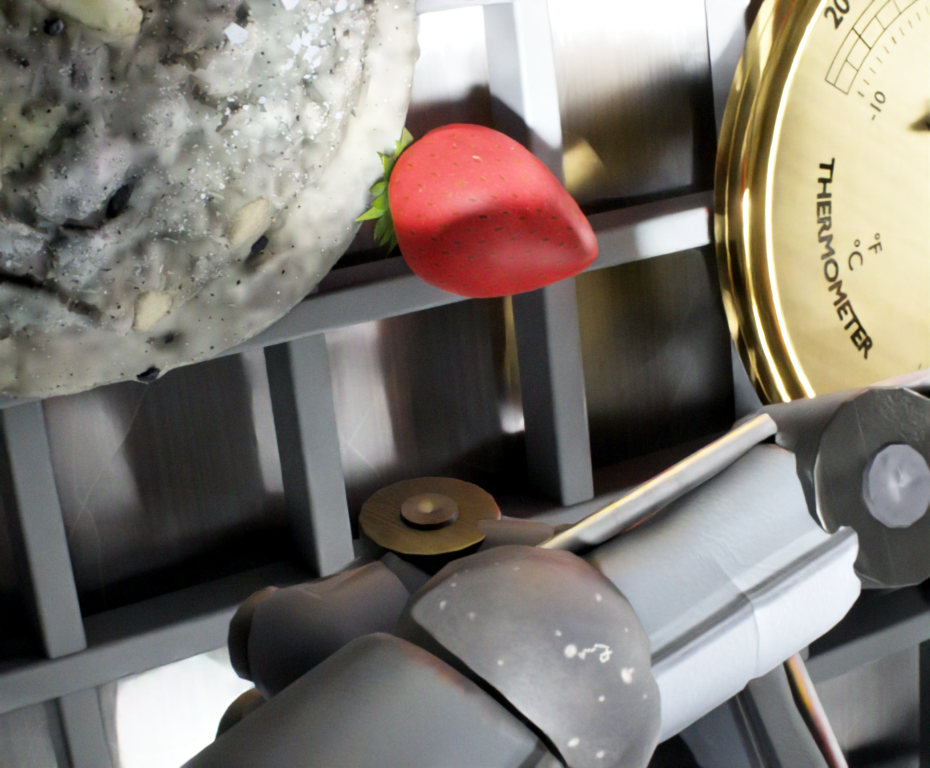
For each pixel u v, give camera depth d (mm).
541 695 100
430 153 214
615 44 263
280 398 237
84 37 191
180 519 244
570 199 216
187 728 251
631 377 277
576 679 101
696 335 282
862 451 114
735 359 279
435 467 263
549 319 249
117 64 195
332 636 130
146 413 238
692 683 107
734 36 259
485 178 211
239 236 210
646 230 253
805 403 120
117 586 241
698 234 258
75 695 225
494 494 269
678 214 256
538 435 259
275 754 96
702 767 113
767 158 238
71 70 192
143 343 212
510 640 101
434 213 212
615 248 251
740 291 244
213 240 210
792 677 129
